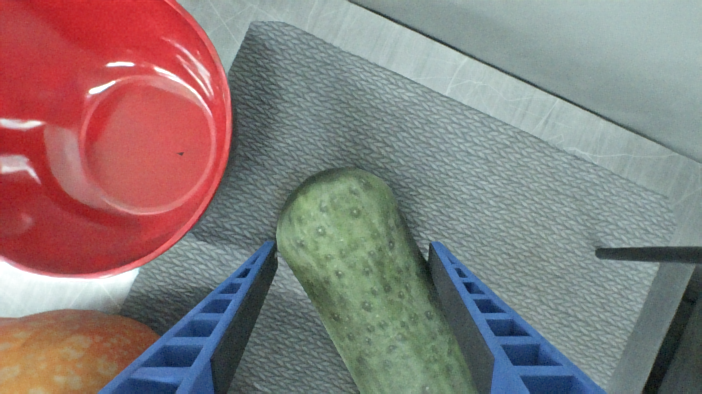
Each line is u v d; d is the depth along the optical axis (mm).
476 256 196
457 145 196
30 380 116
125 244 164
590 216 198
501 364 90
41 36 157
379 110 195
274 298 193
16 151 165
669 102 216
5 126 161
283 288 193
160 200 180
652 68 195
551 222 198
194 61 171
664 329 202
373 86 194
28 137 169
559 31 198
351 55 194
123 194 181
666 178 202
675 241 203
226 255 192
